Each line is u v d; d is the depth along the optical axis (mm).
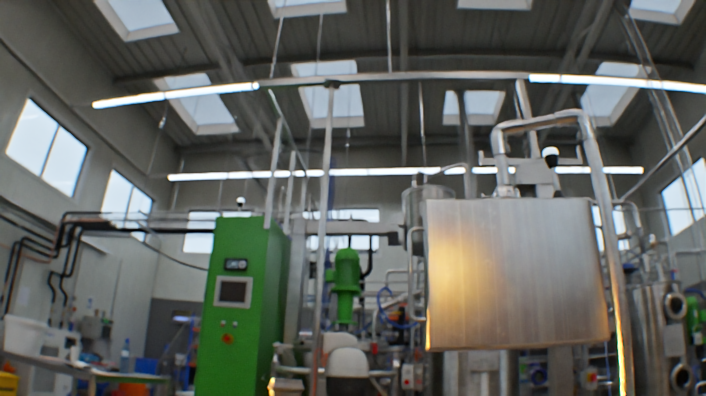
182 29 6648
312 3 6420
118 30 6604
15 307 5186
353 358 2360
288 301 3663
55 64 6051
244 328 3054
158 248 9601
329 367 2369
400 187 9467
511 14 5999
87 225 6211
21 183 5450
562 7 5652
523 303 1190
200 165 10483
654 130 7794
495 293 1217
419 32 6599
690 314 2838
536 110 8330
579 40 6288
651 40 5887
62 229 6117
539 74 5352
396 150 9868
